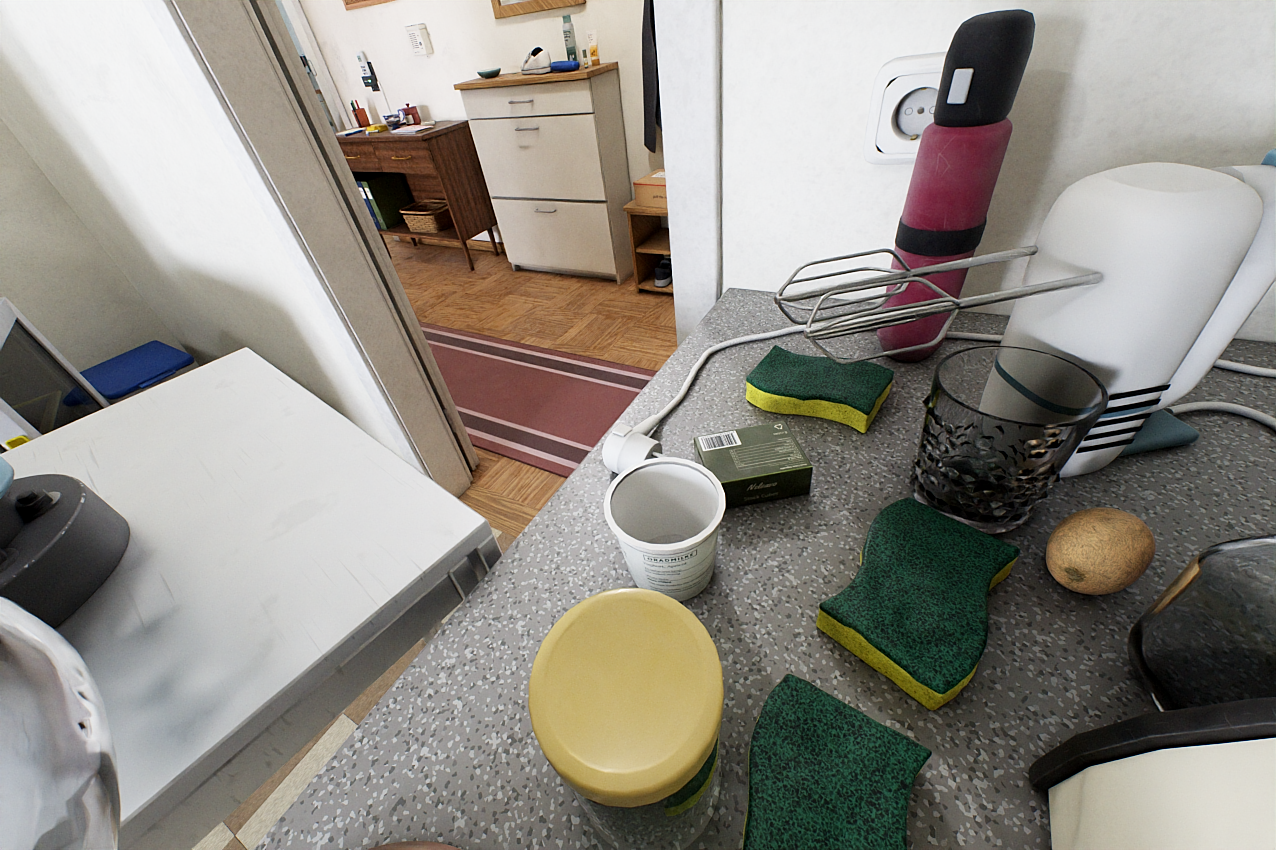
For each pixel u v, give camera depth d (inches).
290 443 18.67
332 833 10.28
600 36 94.65
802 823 8.58
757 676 11.39
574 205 106.42
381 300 51.96
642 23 87.50
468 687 12.07
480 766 10.78
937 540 12.29
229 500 16.66
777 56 19.68
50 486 15.49
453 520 14.62
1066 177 17.73
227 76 38.02
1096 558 10.93
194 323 71.95
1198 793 6.65
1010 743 9.94
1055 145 17.40
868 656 11.08
